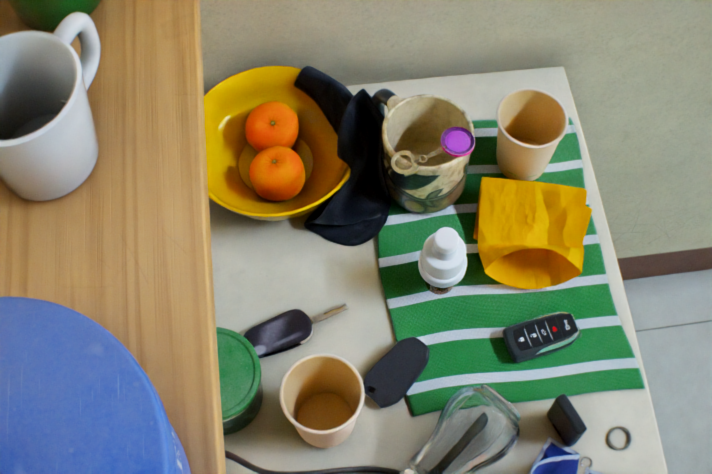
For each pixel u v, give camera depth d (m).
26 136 0.412
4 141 0.411
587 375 0.996
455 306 1.035
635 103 1.314
